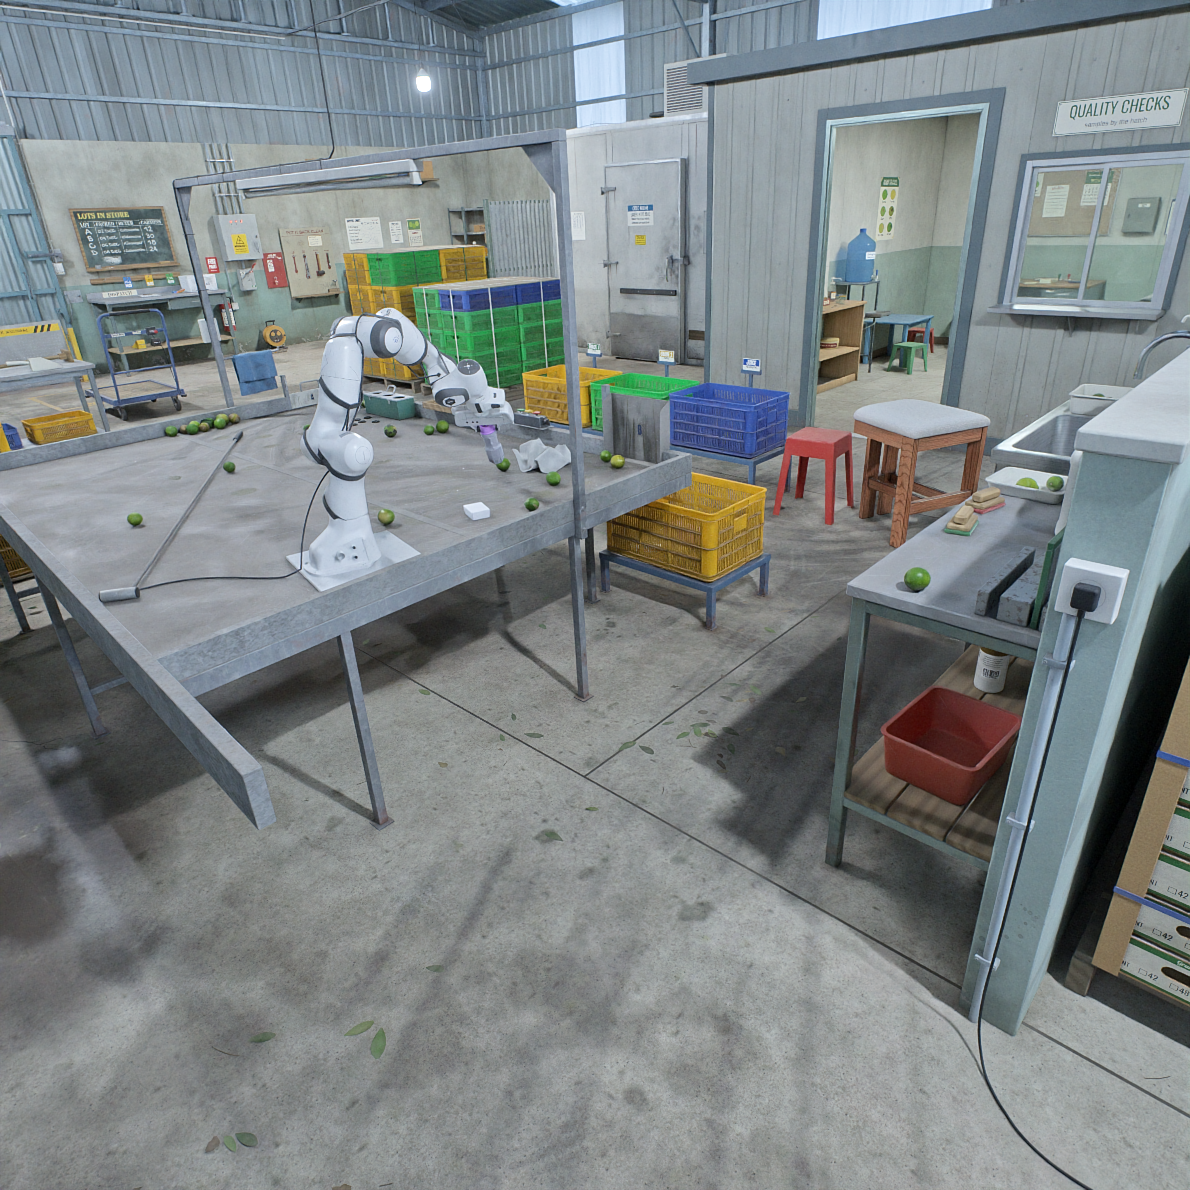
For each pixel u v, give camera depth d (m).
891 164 8.070
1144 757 2.364
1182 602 1.903
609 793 2.488
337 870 2.242
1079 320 4.849
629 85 11.397
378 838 2.351
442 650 3.350
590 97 11.926
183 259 10.550
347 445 2.159
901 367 8.378
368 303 8.213
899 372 8.156
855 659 1.896
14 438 5.828
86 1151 1.585
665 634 3.394
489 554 2.418
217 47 10.303
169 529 2.734
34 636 3.625
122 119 9.771
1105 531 1.256
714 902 2.083
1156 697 2.092
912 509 4.016
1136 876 1.601
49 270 9.454
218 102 10.416
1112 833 2.231
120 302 9.620
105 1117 1.645
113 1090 1.695
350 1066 1.721
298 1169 1.539
